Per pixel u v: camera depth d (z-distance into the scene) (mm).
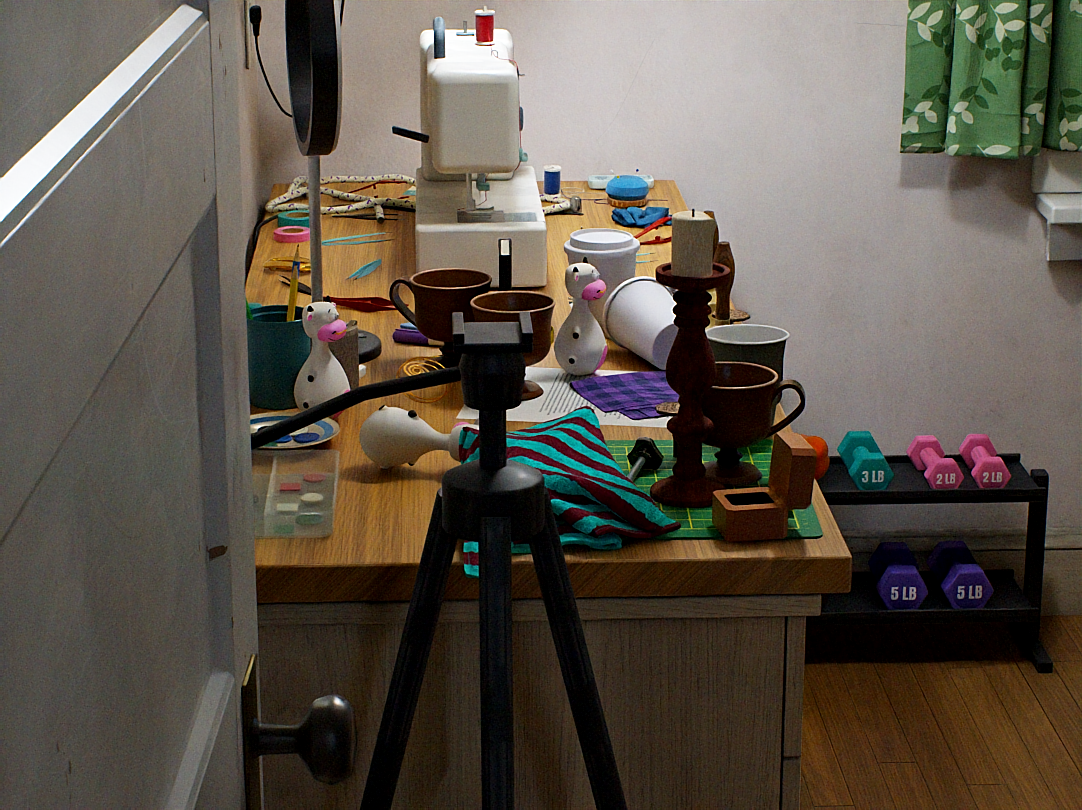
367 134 3910
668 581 2309
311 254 2935
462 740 2370
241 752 1460
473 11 3862
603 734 2050
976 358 4065
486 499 1903
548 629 2341
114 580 1102
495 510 1906
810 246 3997
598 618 2327
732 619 2347
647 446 2529
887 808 3493
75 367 957
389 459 2522
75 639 1013
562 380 2858
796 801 2407
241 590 1459
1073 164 3957
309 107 2960
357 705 2354
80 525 1024
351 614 2314
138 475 1165
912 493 3873
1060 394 4090
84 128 994
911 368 4065
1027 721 3775
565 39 3882
